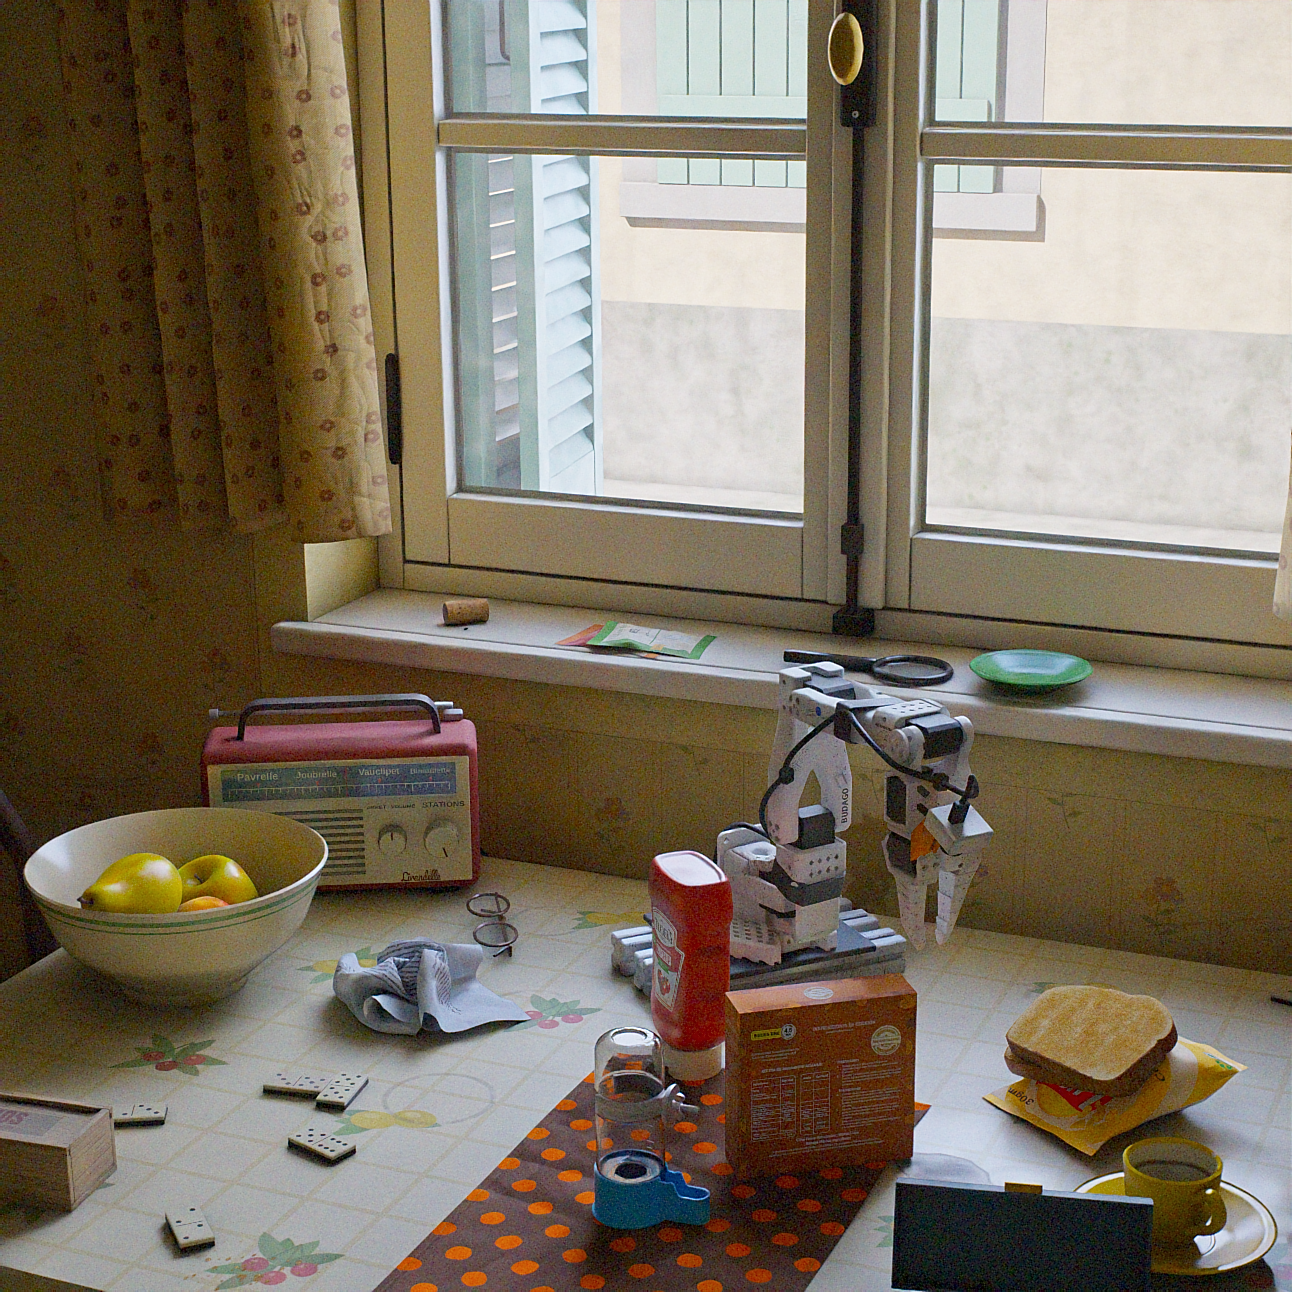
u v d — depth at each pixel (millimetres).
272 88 2139
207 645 2452
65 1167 1651
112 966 1927
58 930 1940
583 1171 1708
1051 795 2133
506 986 2018
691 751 2264
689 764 2268
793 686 1889
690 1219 1628
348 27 2353
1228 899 2094
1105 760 2105
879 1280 1566
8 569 2527
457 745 2177
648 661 2245
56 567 2502
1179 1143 1614
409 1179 1701
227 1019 1960
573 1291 1554
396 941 1979
